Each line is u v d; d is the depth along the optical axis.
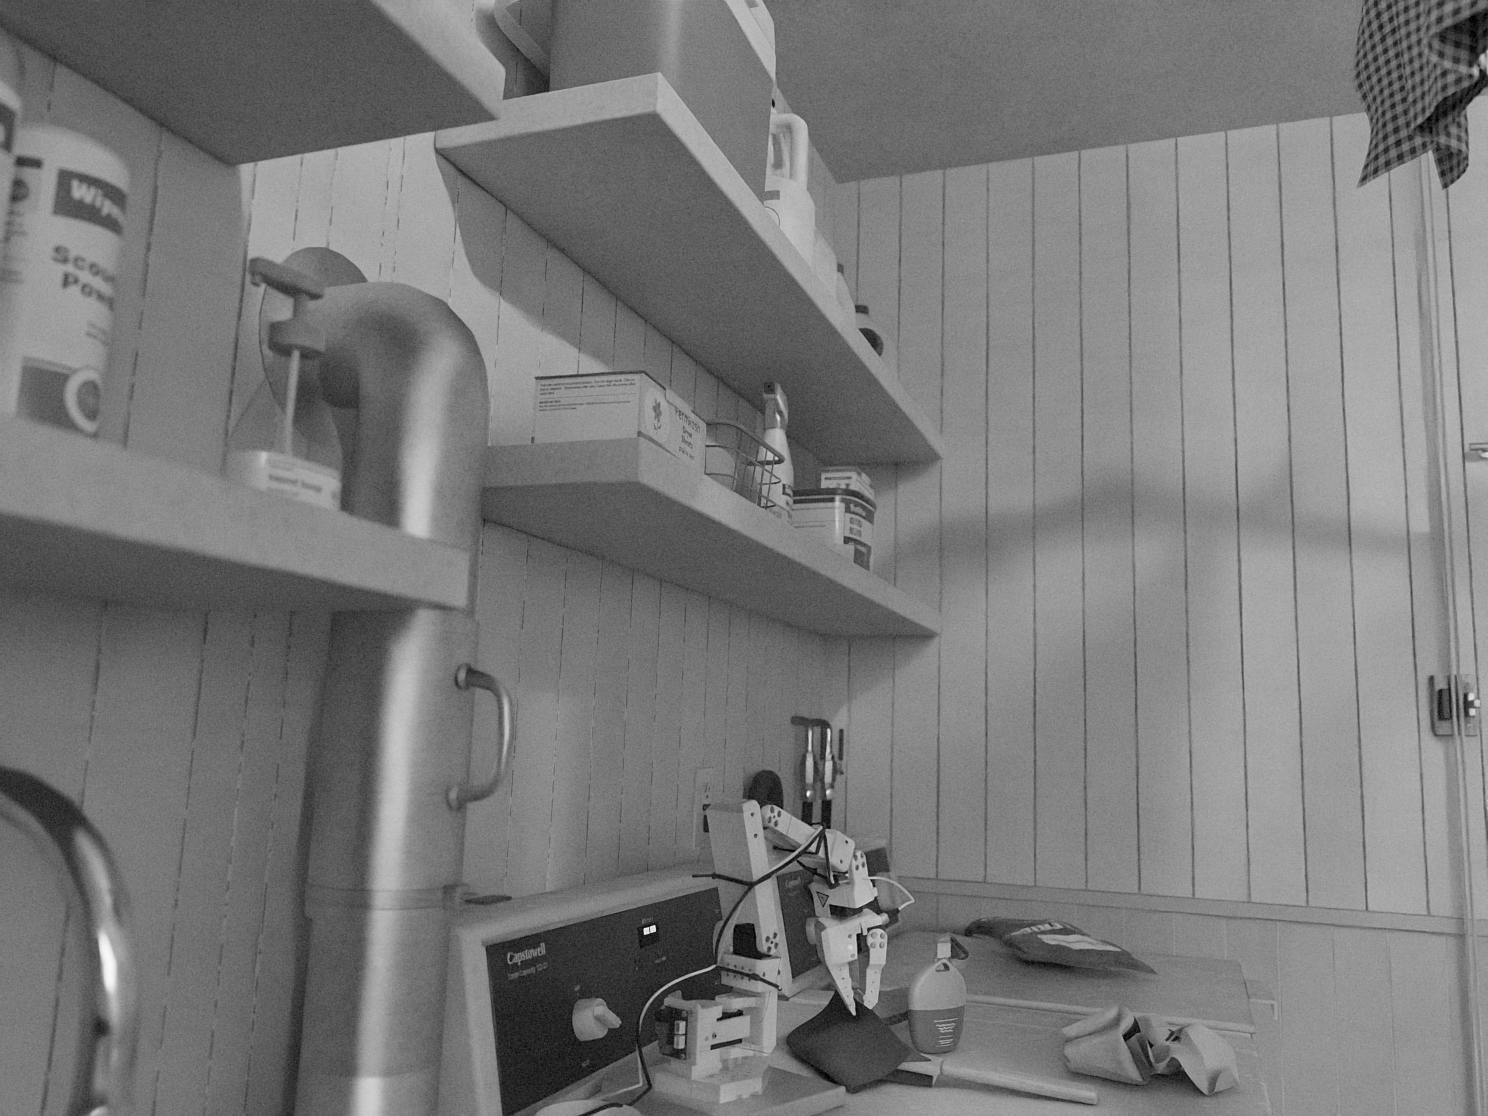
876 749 2.301
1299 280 2.168
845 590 1.669
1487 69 0.875
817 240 1.927
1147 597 2.172
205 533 0.568
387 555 0.697
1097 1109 1.127
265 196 0.948
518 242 1.308
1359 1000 1.952
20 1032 0.735
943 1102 1.131
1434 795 1.963
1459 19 0.812
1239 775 2.070
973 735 2.241
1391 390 2.085
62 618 0.769
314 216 1.001
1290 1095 1.964
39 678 0.752
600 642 1.469
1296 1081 1.965
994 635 2.257
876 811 2.281
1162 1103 1.155
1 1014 0.723
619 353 1.536
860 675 2.336
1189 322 2.225
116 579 0.676
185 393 0.867
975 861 2.202
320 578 0.644
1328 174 2.181
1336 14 1.898
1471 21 0.870
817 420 2.065
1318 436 2.115
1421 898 1.946
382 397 0.924
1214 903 2.042
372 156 1.075
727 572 1.538
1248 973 2.015
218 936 0.885
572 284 1.422
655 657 1.619
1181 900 2.060
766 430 1.783
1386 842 1.976
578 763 1.409
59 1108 0.759
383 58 0.755
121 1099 0.499
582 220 1.306
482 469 0.964
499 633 1.255
